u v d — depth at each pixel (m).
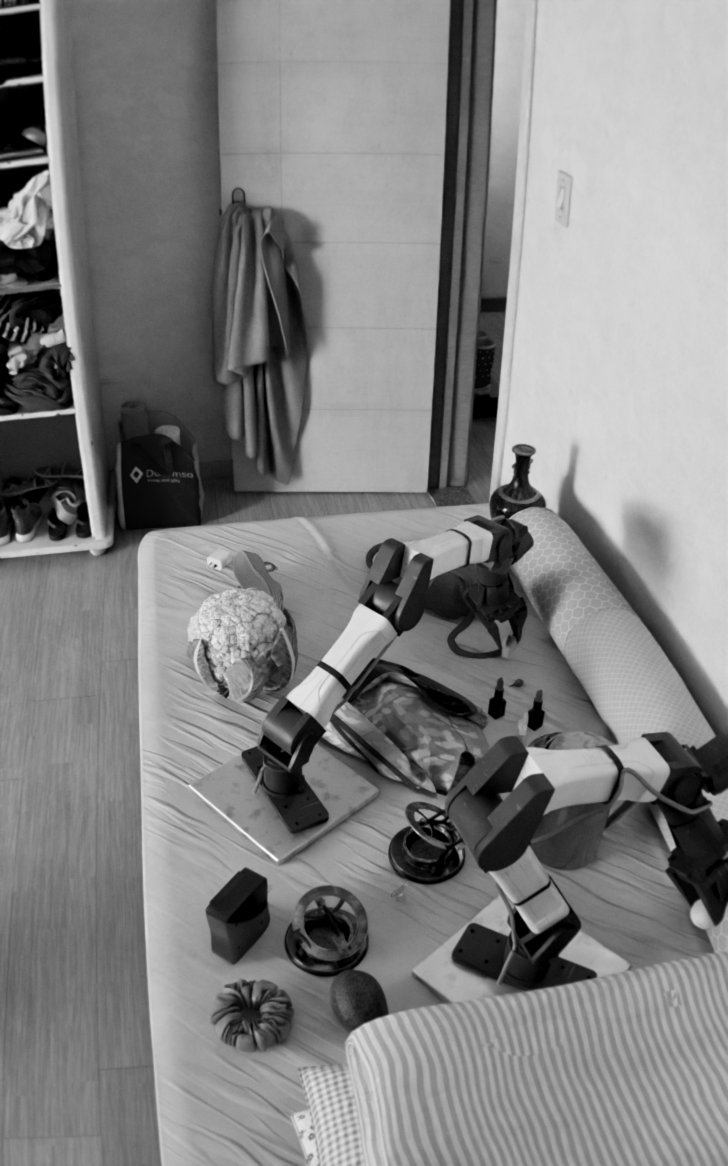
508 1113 0.909
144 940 2.015
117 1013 1.861
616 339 1.913
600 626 1.783
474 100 2.844
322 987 1.317
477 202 3.043
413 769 1.646
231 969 1.338
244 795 1.598
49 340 2.789
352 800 1.592
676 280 1.634
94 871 2.167
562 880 1.473
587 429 2.116
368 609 1.591
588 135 1.892
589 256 1.987
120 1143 1.620
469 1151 0.859
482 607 1.849
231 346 3.122
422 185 2.955
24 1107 1.665
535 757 1.072
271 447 3.471
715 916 1.205
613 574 2.057
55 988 1.901
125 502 3.321
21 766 2.436
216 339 3.206
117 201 3.045
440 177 2.940
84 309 2.944
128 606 3.015
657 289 1.709
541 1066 0.959
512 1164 0.857
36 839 2.238
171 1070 1.201
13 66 2.345
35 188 2.525
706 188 1.478
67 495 3.329
